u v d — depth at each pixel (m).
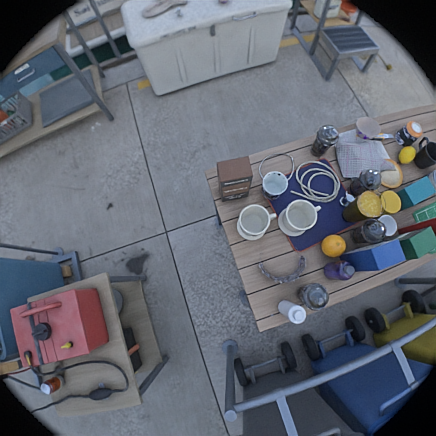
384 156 0.841
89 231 1.754
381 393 0.786
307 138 0.878
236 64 1.855
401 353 0.735
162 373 1.505
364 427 0.670
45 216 1.811
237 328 1.535
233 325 1.541
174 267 1.650
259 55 1.823
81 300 0.920
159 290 1.624
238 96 1.909
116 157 1.870
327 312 1.512
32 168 1.922
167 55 1.571
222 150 1.813
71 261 1.714
